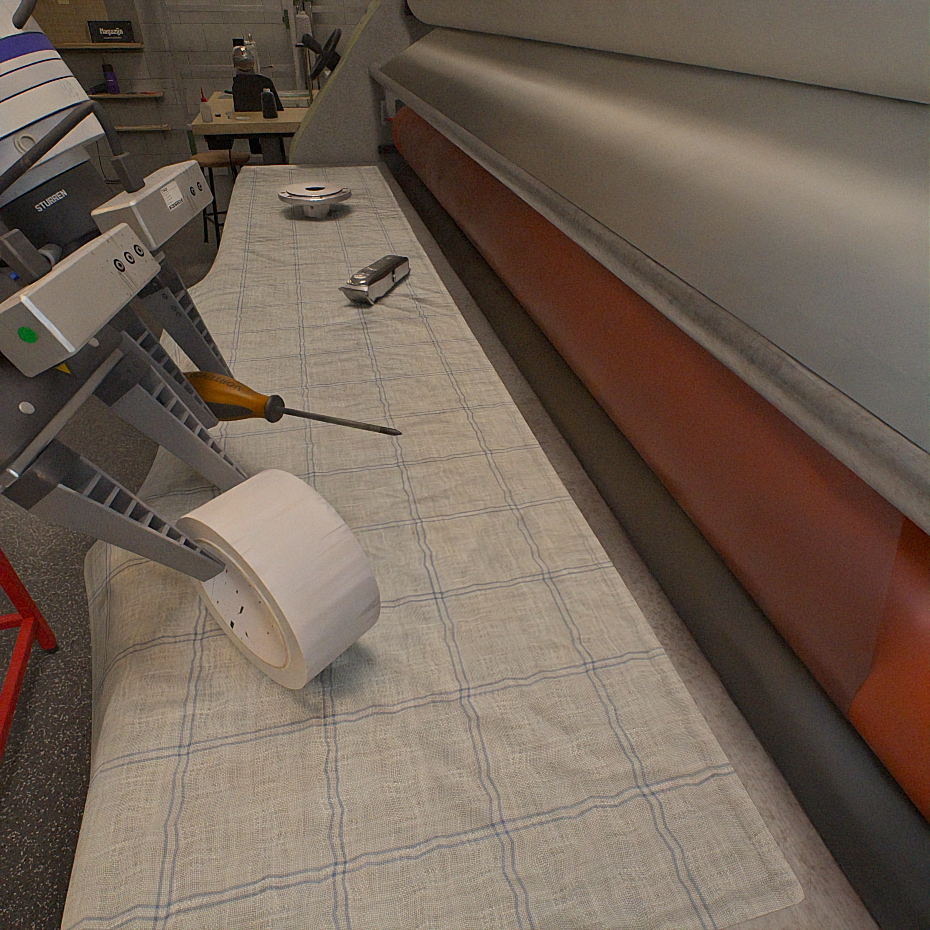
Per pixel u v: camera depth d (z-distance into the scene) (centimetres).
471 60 86.8
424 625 37.5
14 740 124.3
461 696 33.7
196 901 25.7
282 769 30.3
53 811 113.5
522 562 41.8
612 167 42.5
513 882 26.5
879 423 20.5
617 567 41.7
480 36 95.0
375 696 33.6
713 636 40.6
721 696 34.0
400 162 149.8
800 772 33.5
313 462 50.3
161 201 33.1
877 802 30.6
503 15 70.7
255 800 29.0
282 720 32.3
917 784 25.3
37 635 136.5
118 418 220.4
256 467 49.6
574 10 52.6
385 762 30.6
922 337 21.7
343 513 45.4
